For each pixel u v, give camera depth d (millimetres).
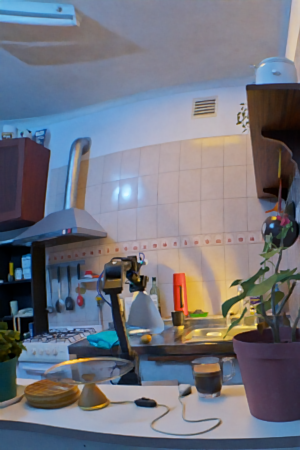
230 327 643
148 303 1897
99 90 1915
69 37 1371
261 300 678
